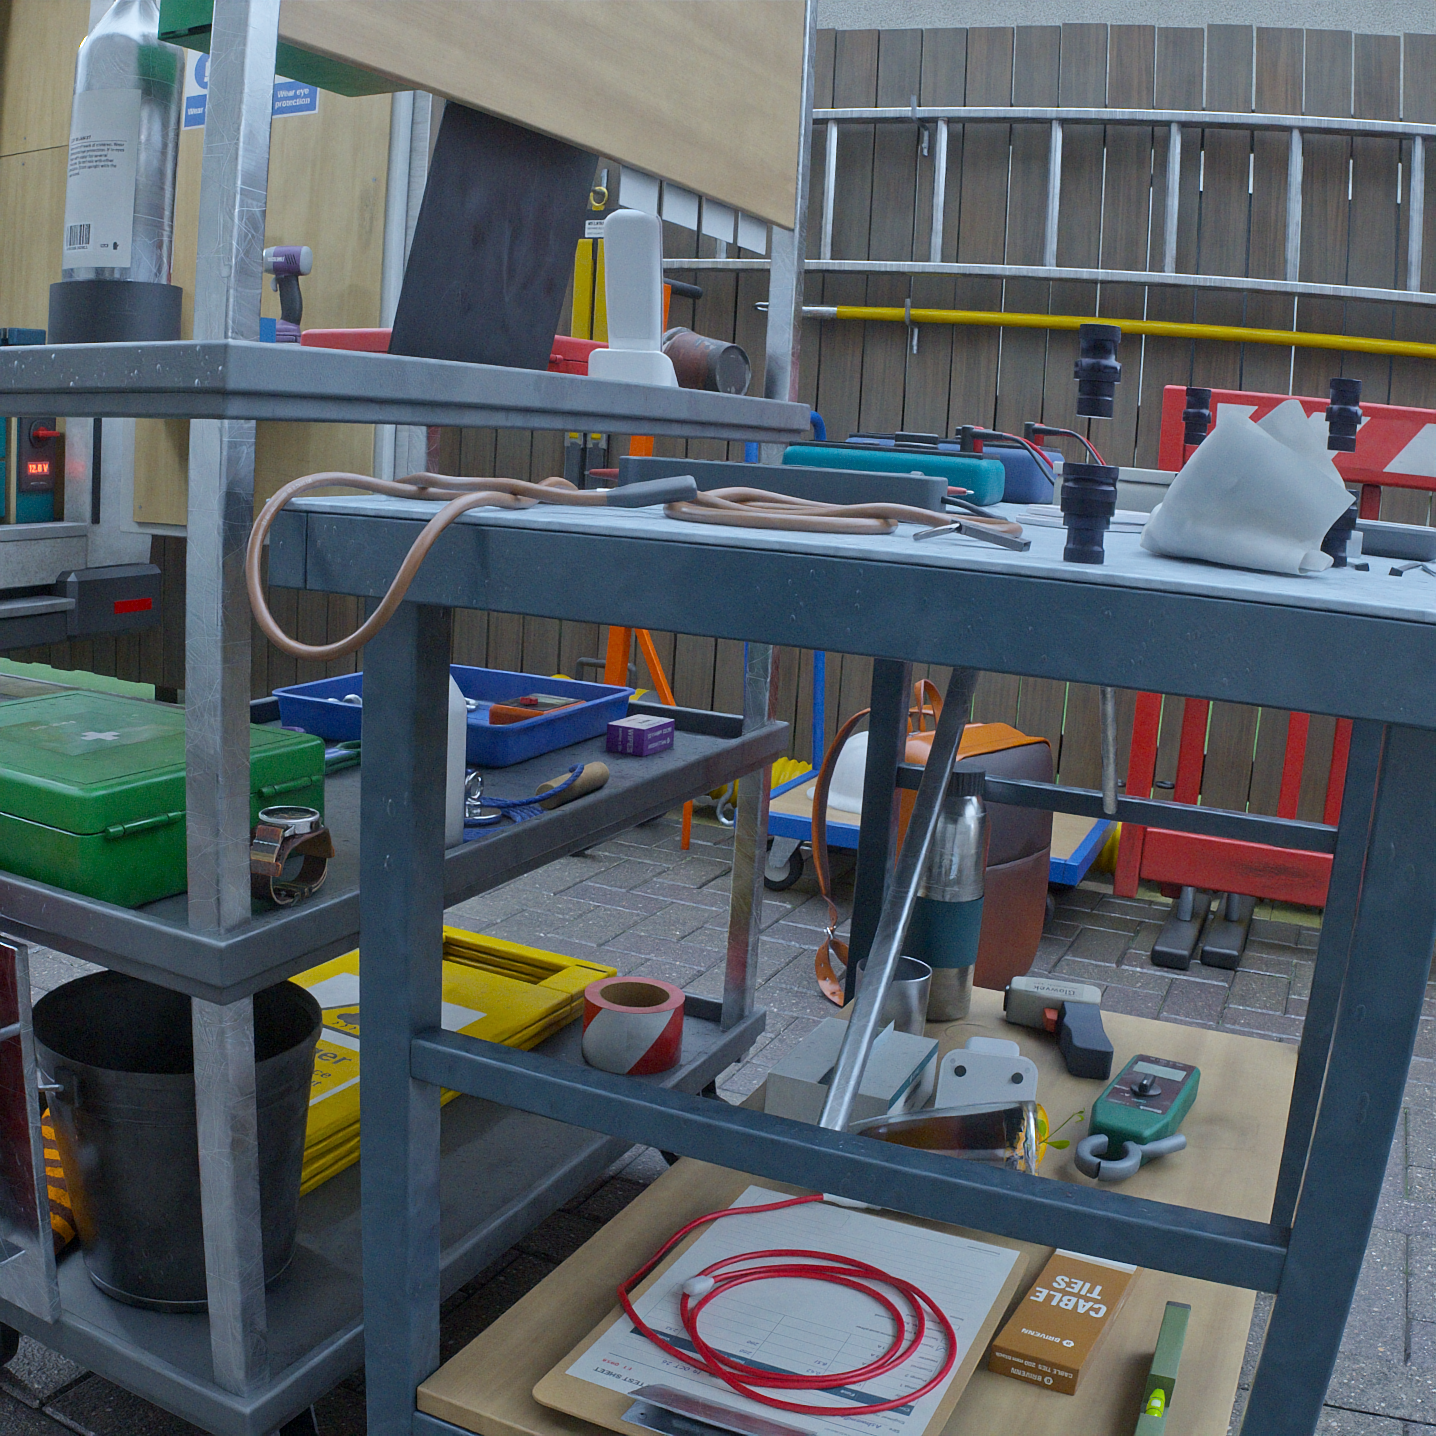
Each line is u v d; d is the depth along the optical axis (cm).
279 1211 110.3
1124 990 238.1
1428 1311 140.0
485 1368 87.9
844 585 61.2
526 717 155.9
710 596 64.0
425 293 108.2
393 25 90.0
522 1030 159.3
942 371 316.1
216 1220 92.0
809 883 291.7
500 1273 147.9
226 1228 91.7
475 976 170.6
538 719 149.7
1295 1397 60.8
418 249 105.5
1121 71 288.1
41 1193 98.4
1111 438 301.8
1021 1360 88.0
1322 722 290.0
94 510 351.6
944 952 147.9
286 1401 96.3
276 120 309.6
